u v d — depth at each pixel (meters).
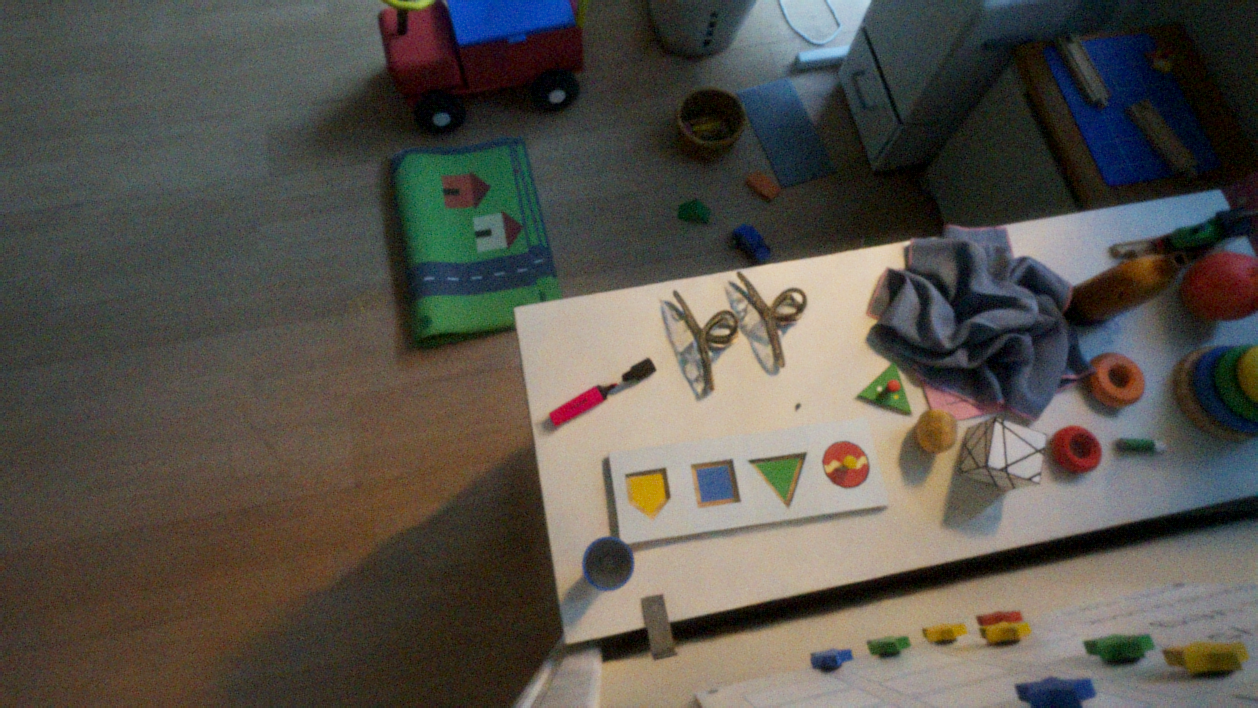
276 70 1.617
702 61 1.671
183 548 1.264
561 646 0.782
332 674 1.205
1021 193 1.252
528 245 1.462
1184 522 0.884
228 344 1.394
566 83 1.518
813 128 1.614
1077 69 1.156
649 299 0.786
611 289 1.465
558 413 0.727
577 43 1.465
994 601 0.568
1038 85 1.158
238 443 1.330
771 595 0.686
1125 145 1.120
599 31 1.690
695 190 1.552
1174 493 0.734
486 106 1.605
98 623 1.218
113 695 1.182
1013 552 0.958
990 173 1.328
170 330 1.399
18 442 1.315
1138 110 1.130
